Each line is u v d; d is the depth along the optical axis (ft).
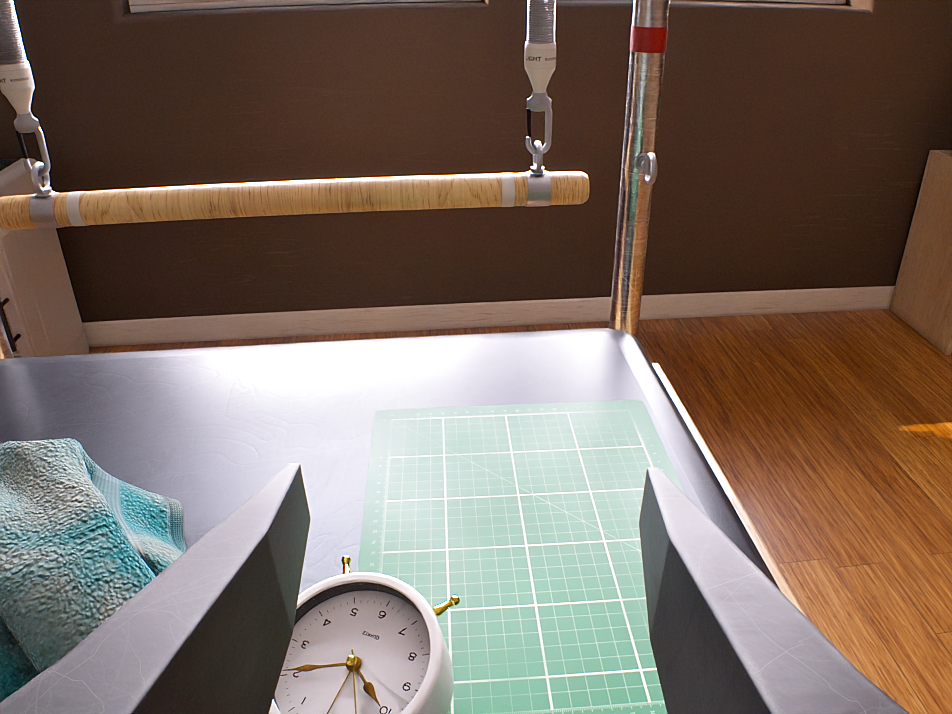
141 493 1.586
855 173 6.850
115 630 0.225
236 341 6.952
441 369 2.218
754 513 4.868
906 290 7.249
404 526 1.617
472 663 1.308
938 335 6.805
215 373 2.199
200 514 1.658
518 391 2.112
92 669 0.210
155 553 1.373
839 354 6.730
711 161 6.660
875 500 4.963
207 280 6.720
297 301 6.916
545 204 2.418
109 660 0.213
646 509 0.319
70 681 0.205
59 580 1.192
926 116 6.638
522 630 1.372
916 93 6.522
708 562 0.258
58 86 5.769
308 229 6.590
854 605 4.168
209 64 5.829
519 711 1.223
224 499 1.704
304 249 6.677
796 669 0.211
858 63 6.342
